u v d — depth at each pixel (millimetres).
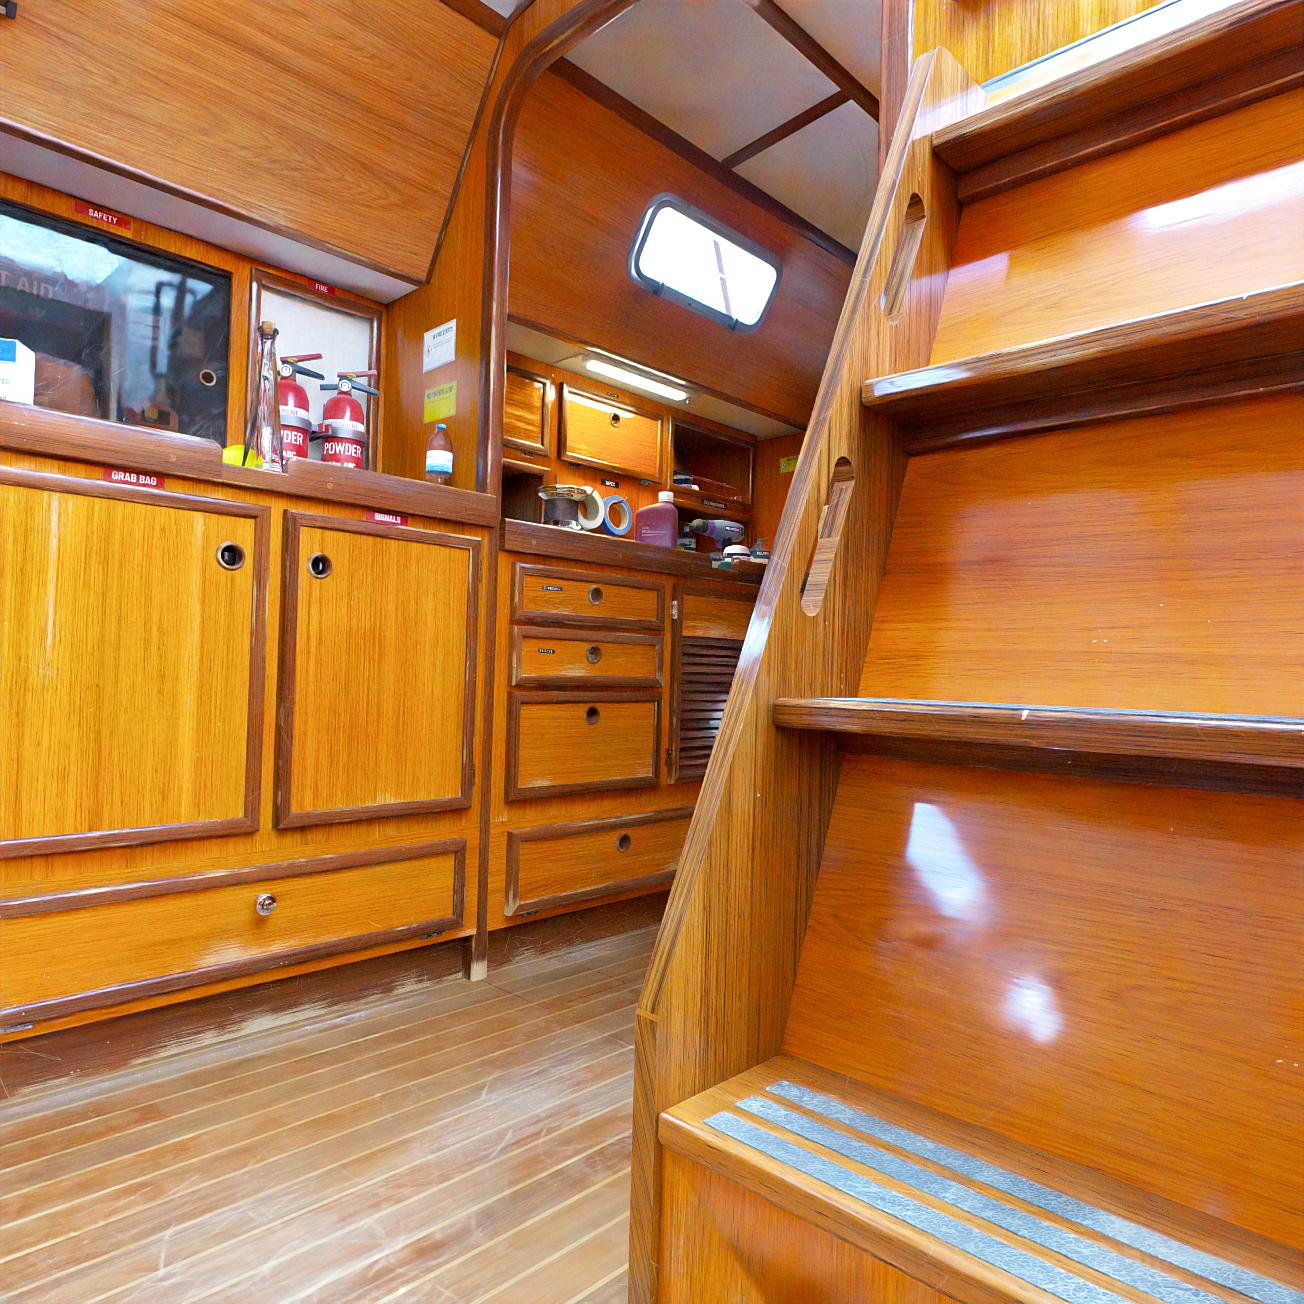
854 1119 625
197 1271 878
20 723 1175
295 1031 1454
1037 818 677
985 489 817
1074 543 741
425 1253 915
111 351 1729
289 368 1819
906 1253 497
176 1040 1360
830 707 688
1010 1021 636
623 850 1968
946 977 676
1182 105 809
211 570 1346
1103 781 656
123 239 1653
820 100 1994
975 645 765
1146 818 628
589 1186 1042
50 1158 1068
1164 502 705
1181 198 799
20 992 1177
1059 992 622
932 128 921
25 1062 1222
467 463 1787
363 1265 894
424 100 1726
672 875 2081
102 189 1568
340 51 1600
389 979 1618
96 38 1394
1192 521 685
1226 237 757
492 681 1734
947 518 833
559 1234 952
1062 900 643
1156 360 685
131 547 1268
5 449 1172
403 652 1580
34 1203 980
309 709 1457
